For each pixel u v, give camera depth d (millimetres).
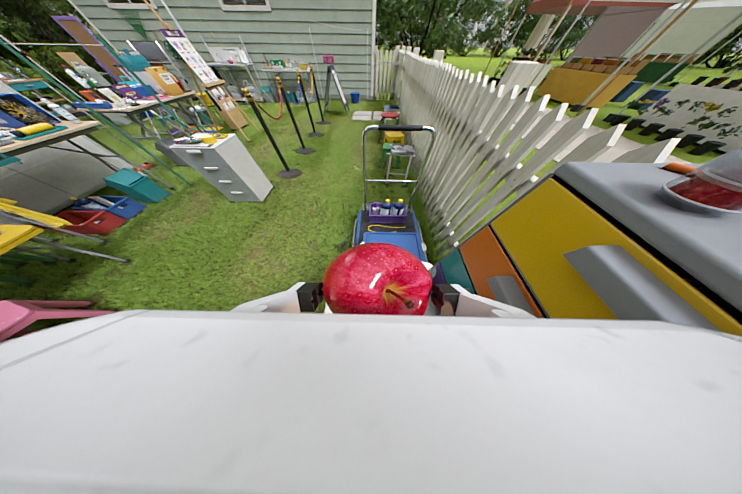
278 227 1524
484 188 780
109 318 50
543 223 159
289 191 1875
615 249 109
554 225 150
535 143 549
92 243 1371
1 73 2470
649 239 99
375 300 73
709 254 82
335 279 81
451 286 93
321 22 3557
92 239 1324
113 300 1094
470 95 925
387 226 1312
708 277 81
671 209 102
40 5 3724
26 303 846
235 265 1274
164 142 2004
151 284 1156
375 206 1259
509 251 197
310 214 1658
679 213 99
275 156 2470
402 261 83
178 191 1860
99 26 3662
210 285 1168
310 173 2154
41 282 1145
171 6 3405
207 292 1127
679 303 86
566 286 139
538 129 534
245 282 1185
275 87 4583
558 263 145
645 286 93
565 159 456
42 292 1123
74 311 896
